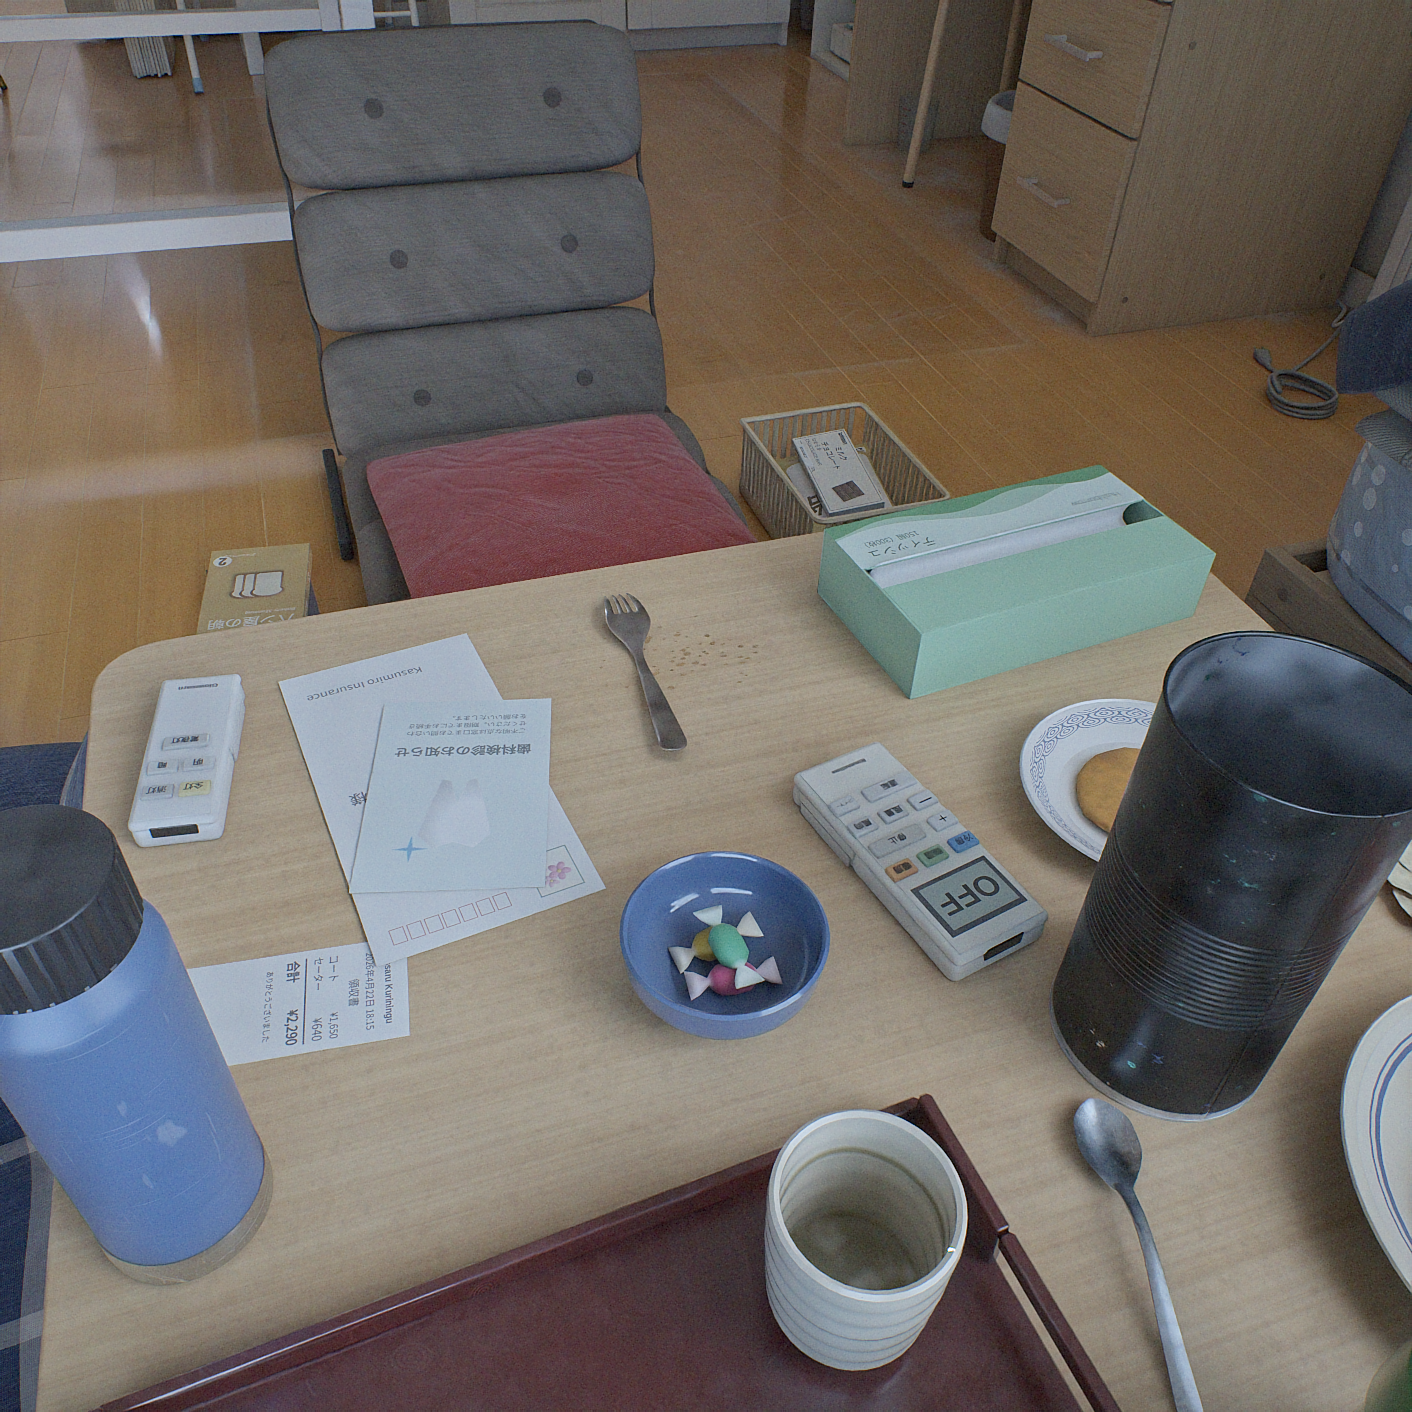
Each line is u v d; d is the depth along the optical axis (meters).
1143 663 0.778
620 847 0.647
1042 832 0.664
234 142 2.725
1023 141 2.119
